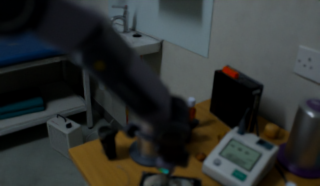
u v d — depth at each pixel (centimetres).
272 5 84.8
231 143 69.9
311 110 65.1
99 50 29.8
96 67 31.6
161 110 36.8
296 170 69.9
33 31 26.3
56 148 184.0
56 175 165.3
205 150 78.6
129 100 35.5
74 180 162.8
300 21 78.4
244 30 96.5
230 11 99.4
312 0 73.6
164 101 36.9
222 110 91.3
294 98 86.4
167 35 133.0
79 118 226.3
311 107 66.4
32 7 24.2
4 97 190.9
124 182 65.9
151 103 35.8
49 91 221.2
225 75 86.7
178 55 130.4
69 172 168.7
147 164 71.1
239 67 102.5
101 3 184.2
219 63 110.4
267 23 88.1
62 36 27.6
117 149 77.3
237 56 102.0
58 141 177.9
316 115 63.6
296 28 80.1
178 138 40.0
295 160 70.7
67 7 26.6
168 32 131.8
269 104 95.1
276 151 66.6
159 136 40.1
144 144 71.4
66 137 169.4
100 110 230.2
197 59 120.4
